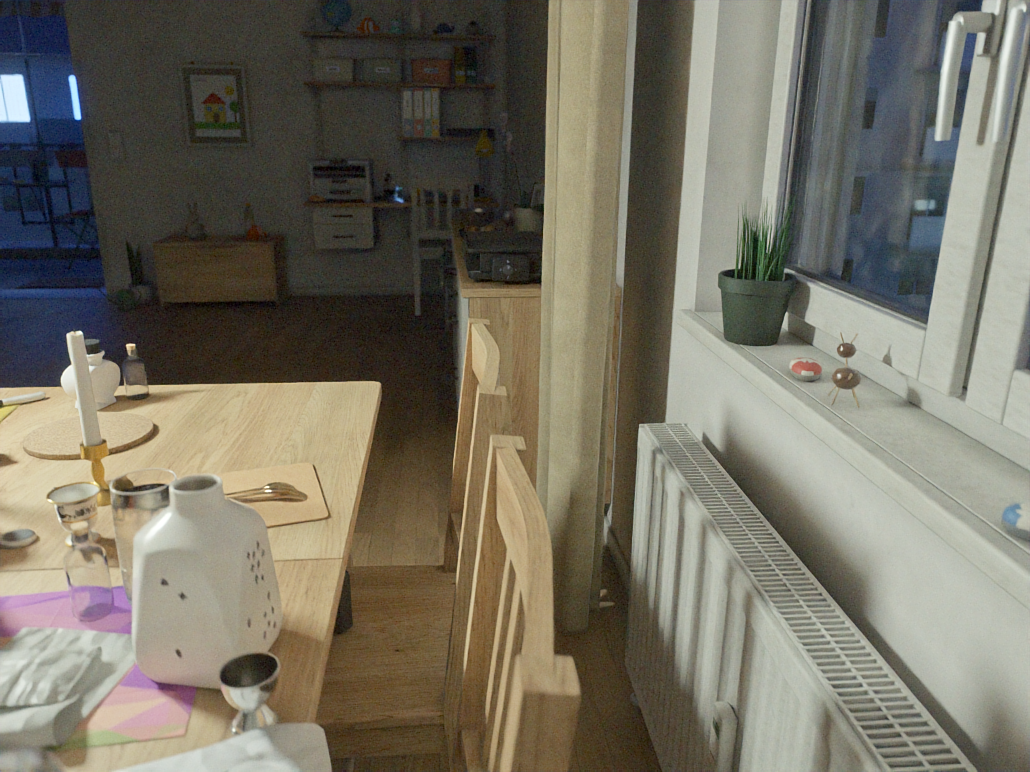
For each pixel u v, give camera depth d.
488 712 0.841
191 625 0.703
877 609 0.958
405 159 5.858
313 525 1.026
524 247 2.343
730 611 1.081
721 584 1.114
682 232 1.695
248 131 5.696
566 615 1.921
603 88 1.574
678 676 1.343
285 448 1.270
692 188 1.622
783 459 1.214
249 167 5.794
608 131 1.601
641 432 1.543
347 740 1.121
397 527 2.587
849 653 0.884
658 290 1.890
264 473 1.170
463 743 0.892
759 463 1.306
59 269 7.099
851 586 1.018
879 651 0.955
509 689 0.732
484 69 5.736
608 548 2.470
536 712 0.463
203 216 5.869
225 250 5.531
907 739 0.758
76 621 0.822
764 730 0.977
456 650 1.082
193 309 5.613
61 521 0.953
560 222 1.708
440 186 5.229
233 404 1.468
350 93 5.703
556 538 1.931
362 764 1.624
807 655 0.879
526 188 4.664
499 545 0.843
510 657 0.722
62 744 0.659
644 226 2.007
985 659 0.767
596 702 1.807
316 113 5.708
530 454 2.398
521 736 0.467
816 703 0.831
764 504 1.289
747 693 1.036
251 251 5.549
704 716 1.209
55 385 3.955
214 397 1.504
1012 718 0.732
